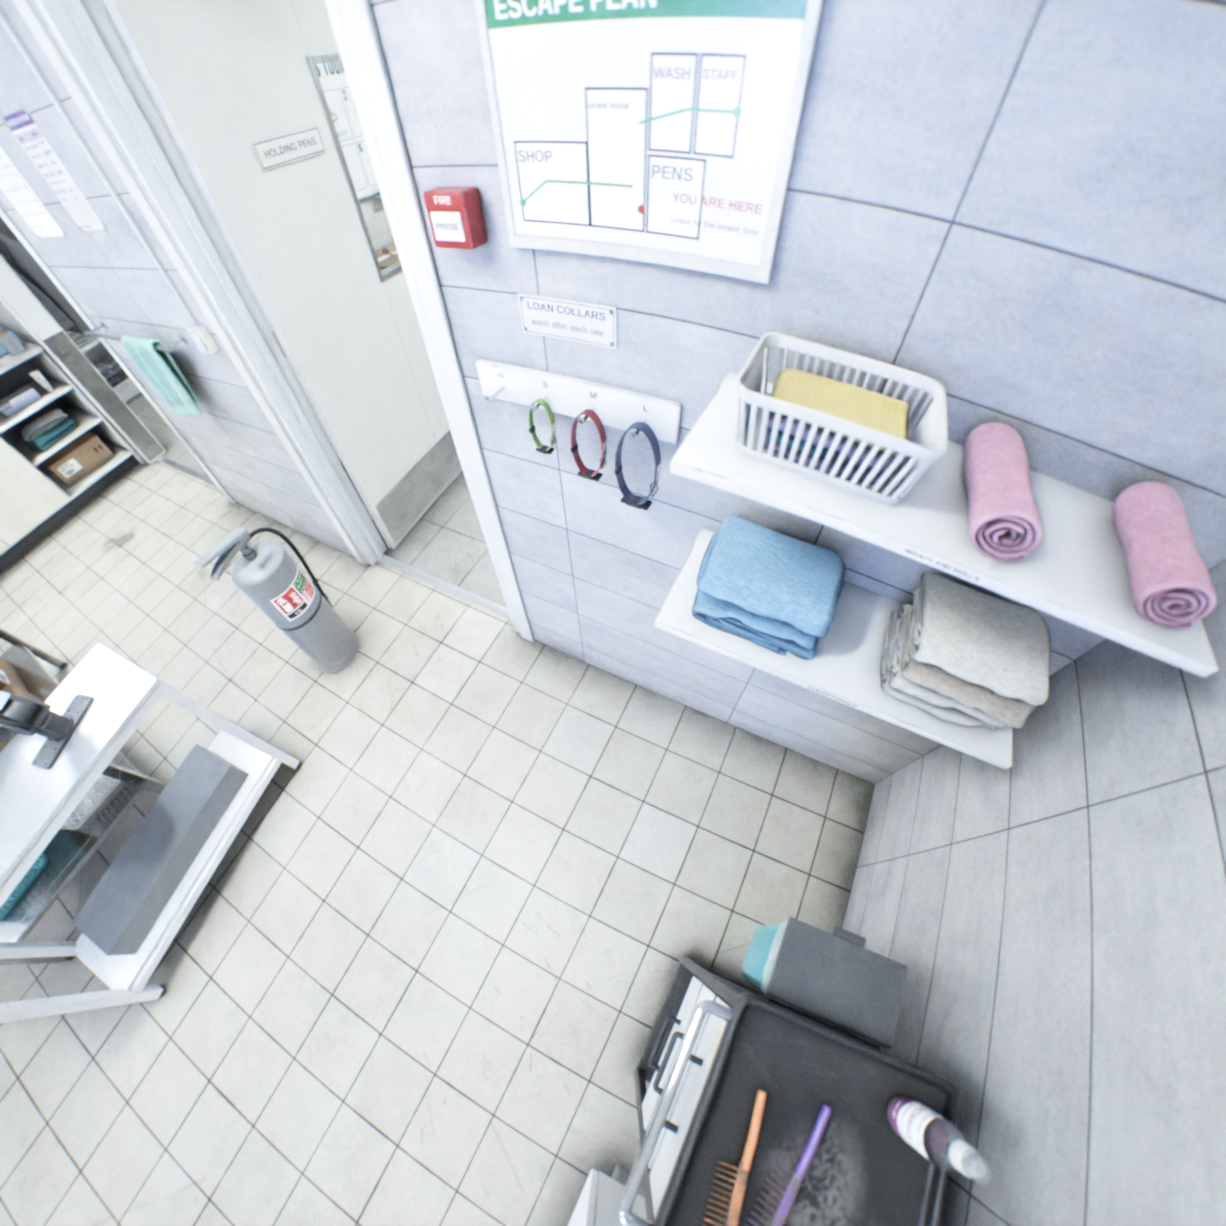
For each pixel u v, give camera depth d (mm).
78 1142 969
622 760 1655
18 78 752
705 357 719
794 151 454
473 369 952
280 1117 1048
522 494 1224
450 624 1978
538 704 1776
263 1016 1185
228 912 1343
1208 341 388
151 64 754
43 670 1594
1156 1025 408
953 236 446
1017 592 479
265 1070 1108
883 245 487
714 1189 479
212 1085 1077
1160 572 419
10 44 688
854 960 680
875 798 1513
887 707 790
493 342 874
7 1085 1023
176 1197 927
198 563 1204
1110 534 524
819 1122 507
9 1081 1029
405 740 1697
